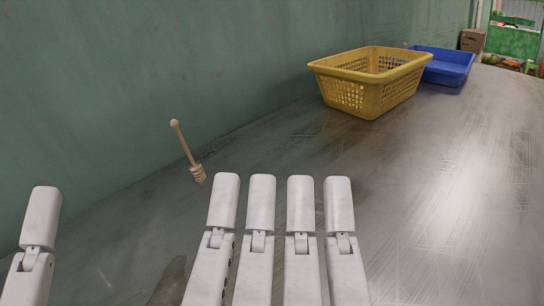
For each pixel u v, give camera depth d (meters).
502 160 0.220
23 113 0.218
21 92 0.208
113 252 0.228
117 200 0.318
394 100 0.385
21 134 0.224
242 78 0.434
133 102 0.325
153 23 0.294
